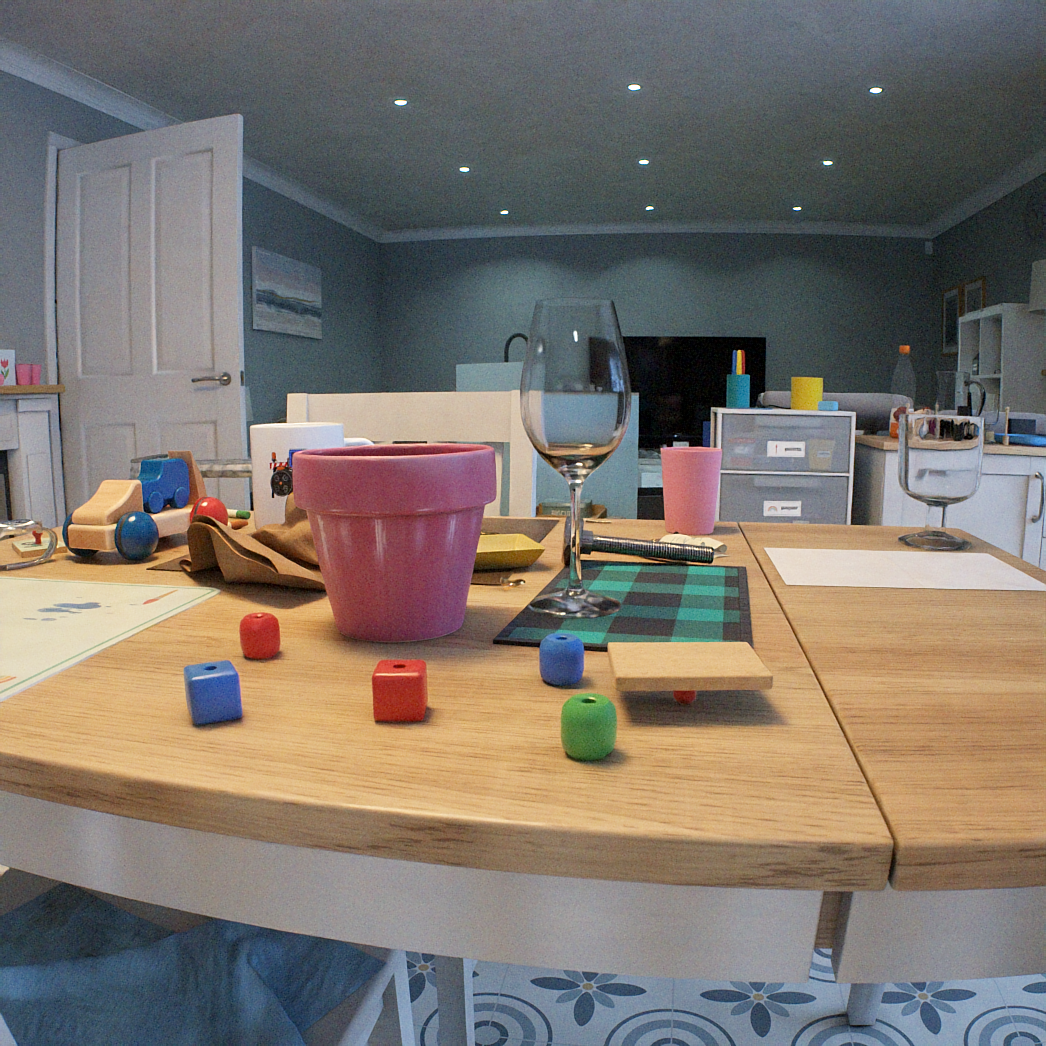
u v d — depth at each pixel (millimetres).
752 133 4179
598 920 367
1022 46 2615
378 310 7117
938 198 5224
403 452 626
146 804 338
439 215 6393
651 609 610
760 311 6589
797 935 351
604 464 4451
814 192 5379
